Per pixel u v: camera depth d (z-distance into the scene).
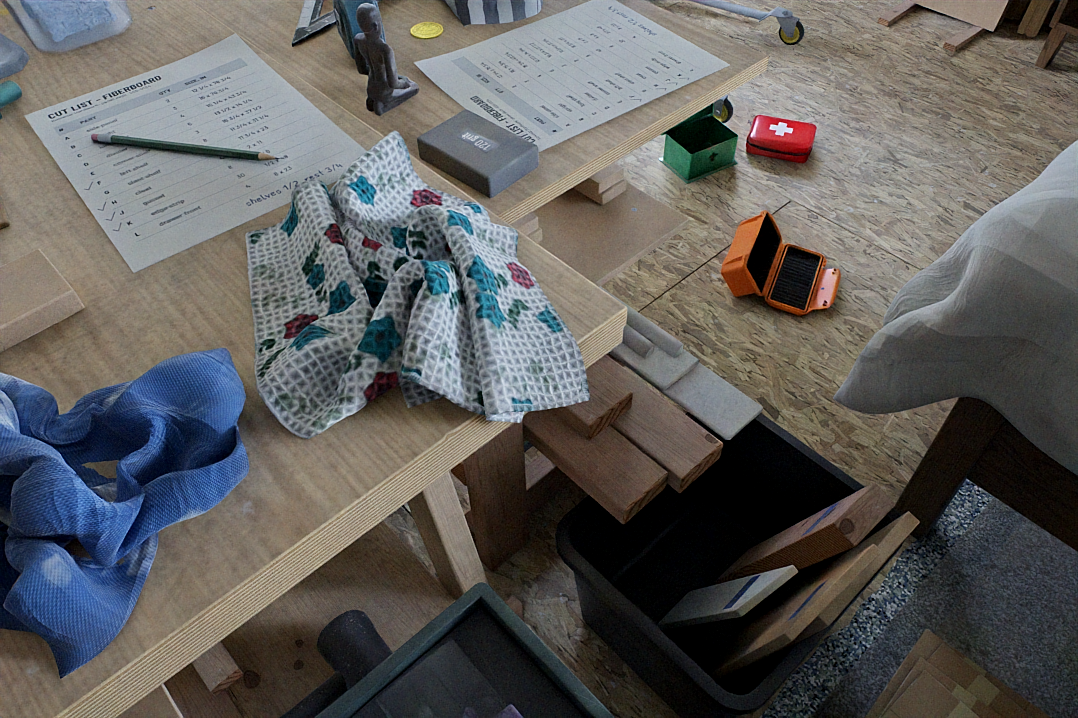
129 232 0.646
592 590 1.169
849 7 2.649
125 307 0.592
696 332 1.730
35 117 0.757
